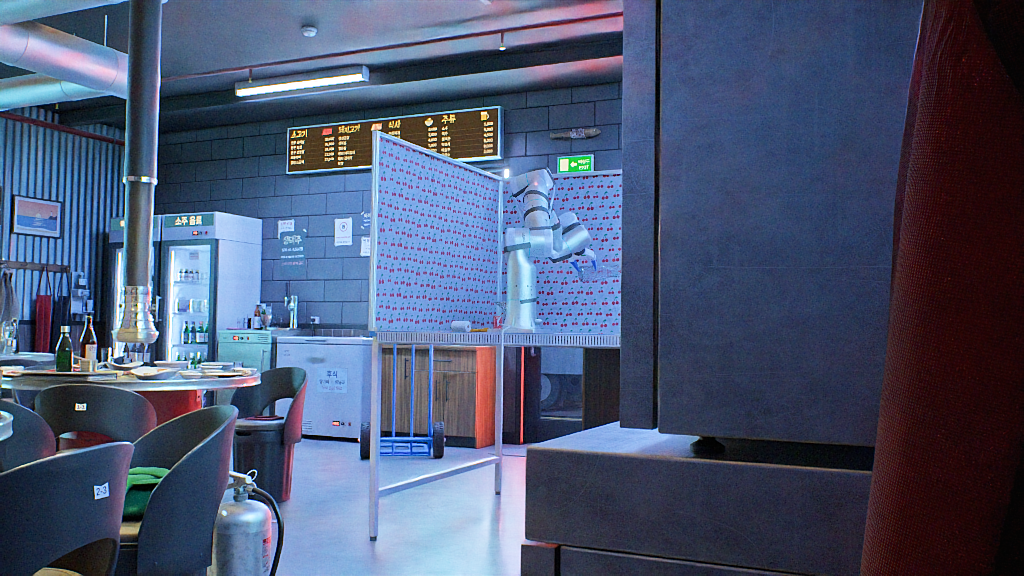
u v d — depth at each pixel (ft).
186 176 29.181
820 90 2.760
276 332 25.154
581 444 3.151
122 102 25.852
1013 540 1.800
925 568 1.721
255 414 16.269
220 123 28.339
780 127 2.806
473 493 16.549
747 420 2.809
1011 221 1.664
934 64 1.805
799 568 2.693
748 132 2.848
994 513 1.644
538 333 11.726
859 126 2.708
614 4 17.595
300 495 16.109
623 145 3.031
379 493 12.817
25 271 26.263
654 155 2.984
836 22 2.749
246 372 12.940
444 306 14.846
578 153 23.389
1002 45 1.820
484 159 24.398
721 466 2.805
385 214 13.237
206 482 7.371
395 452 21.462
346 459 20.641
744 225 2.840
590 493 2.984
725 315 2.853
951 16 1.782
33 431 9.762
